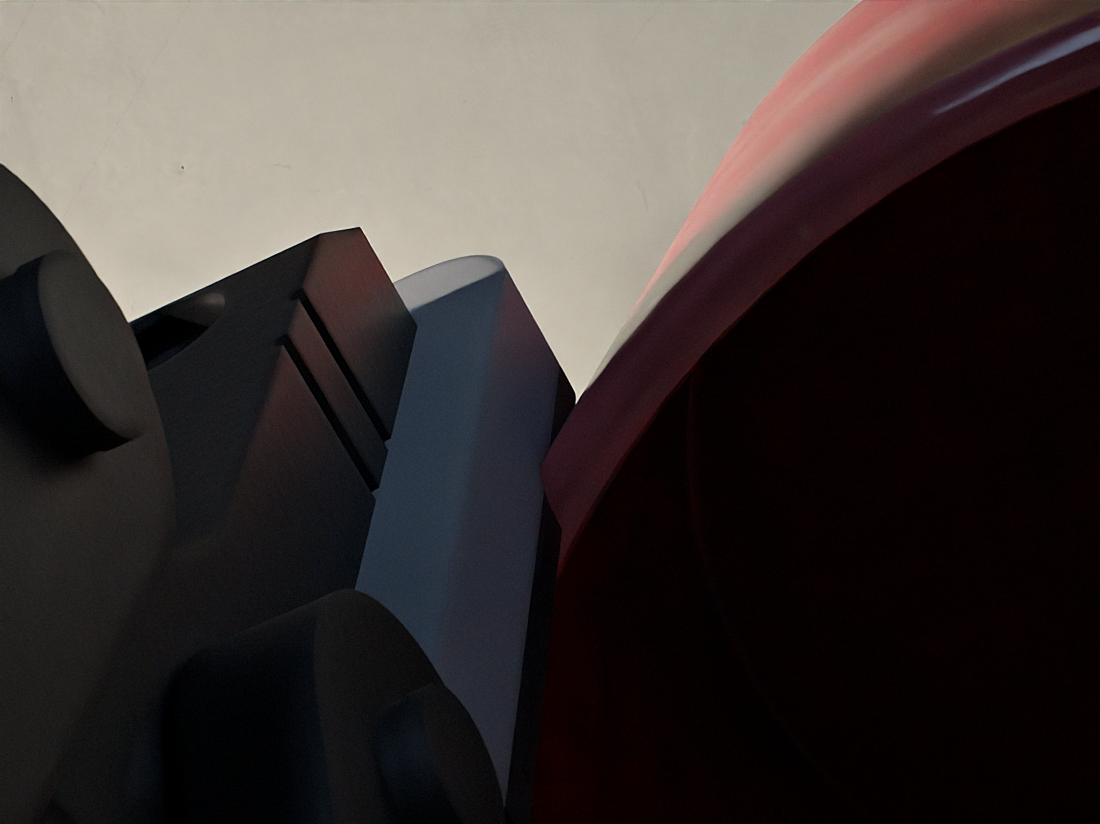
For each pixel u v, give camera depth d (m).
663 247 0.456
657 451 0.183
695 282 0.106
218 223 0.443
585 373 0.450
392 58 0.453
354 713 0.078
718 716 0.193
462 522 0.097
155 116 0.444
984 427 0.200
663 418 0.184
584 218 0.455
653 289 0.121
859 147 0.105
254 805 0.075
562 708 0.138
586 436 0.108
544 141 0.455
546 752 0.133
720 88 0.463
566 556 0.110
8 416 0.065
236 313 0.106
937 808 0.207
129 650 0.078
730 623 0.207
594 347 0.451
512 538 0.102
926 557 0.203
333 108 0.450
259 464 0.093
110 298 0.069
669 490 0.194
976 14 0.125
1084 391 0.199
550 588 0.104
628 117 0.459
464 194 0.451
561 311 0.451
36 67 0.442
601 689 0.155
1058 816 0.206
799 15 0.467
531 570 0.103
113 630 0.066
